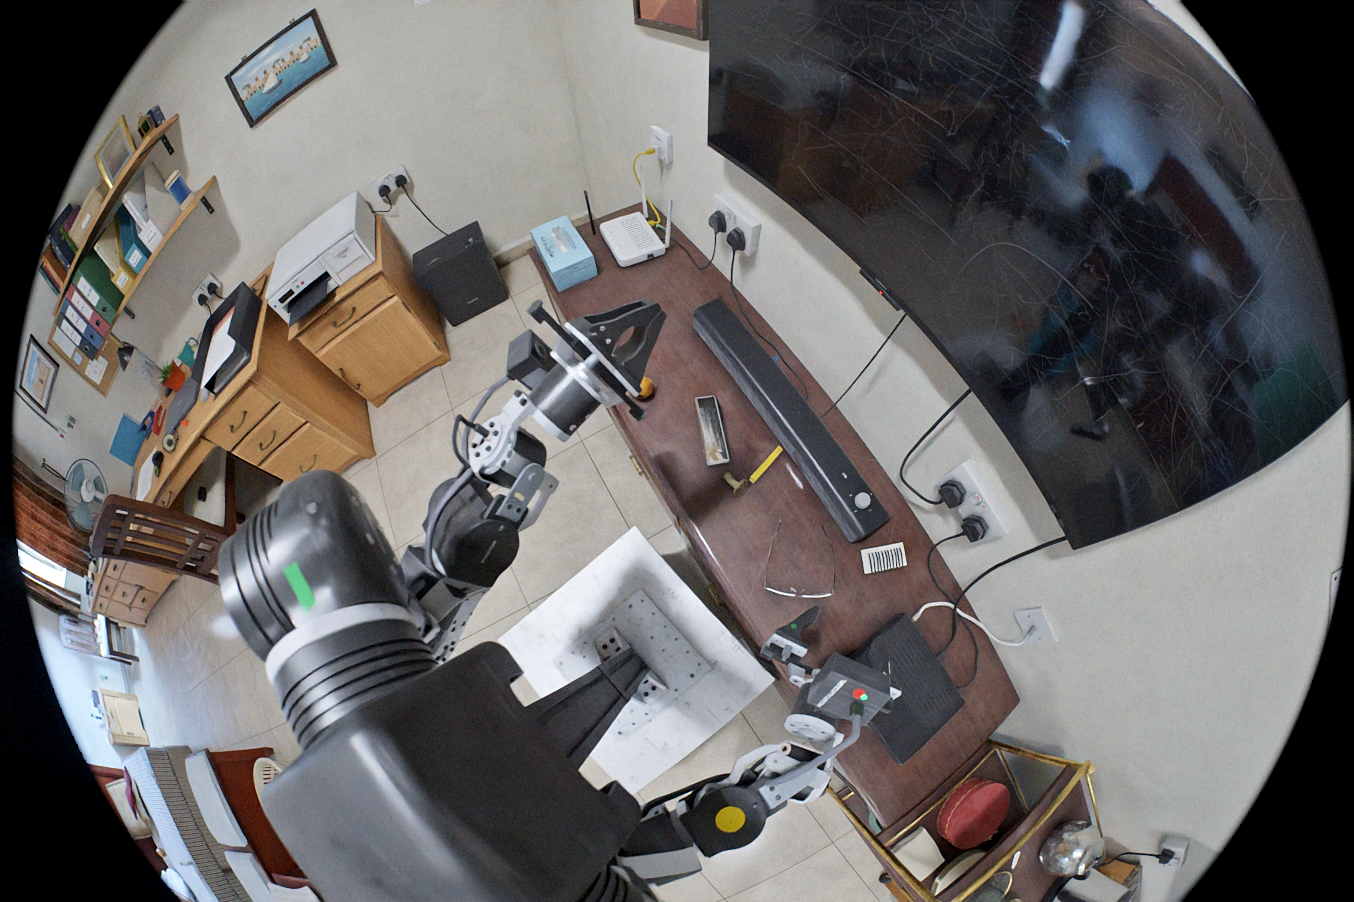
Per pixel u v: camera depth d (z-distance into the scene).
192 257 0.650
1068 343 0.303
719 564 0.776
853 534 0.743
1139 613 0.312
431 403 1.556
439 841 0.073
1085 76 0.114
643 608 0.810
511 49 0.948
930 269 0.441
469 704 0.150
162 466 0.661
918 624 0.713
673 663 0.766
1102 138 0.144
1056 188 0.224
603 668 0.491
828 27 0.307
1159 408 0.213
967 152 0.292
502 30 0.856
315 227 0.960
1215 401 0.139
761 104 0.506
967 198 0.330
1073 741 0.467
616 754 0.700
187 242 0.588
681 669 0.762
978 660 0.670
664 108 0.827
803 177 0.544
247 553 0.123
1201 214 0.085
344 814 0.069
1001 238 0.320
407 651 0.155
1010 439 0.444
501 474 0.343
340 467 1.396
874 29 0.264
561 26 0.922
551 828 0.117
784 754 0.317
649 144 1.008
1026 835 0.291
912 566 0.759
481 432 0.332
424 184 1.247
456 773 0.104
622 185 1.362
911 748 0.579
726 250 1.006
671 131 0.872
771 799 0.277
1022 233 0.292
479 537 0.325
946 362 0.564
